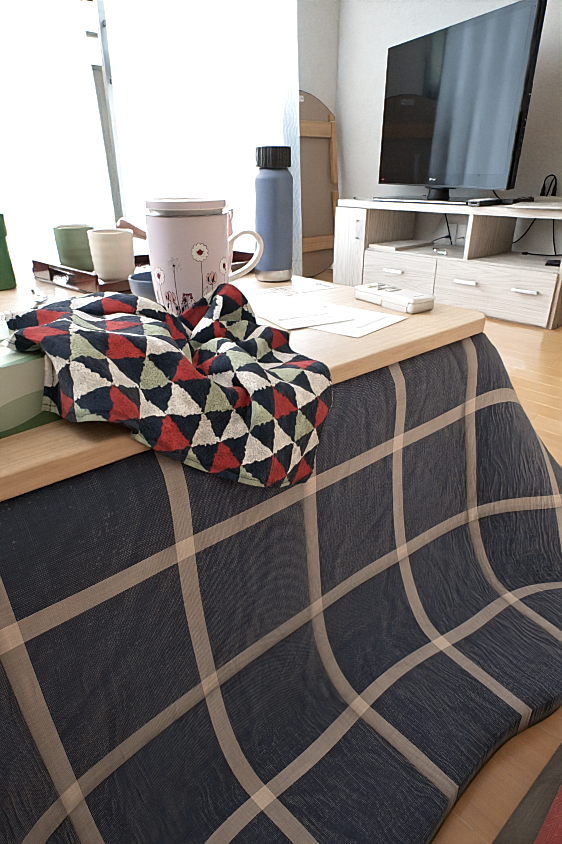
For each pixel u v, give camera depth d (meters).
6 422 0.405
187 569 0.479
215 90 2.378
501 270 2.158
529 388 1.551
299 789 0.525
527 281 2.095
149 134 2.235
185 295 0.580
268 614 0.559
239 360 0.478
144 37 2.098
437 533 0.732
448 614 0.713
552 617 0.724
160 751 0.484
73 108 2.031
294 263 2.906
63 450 0.388
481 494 0.747
